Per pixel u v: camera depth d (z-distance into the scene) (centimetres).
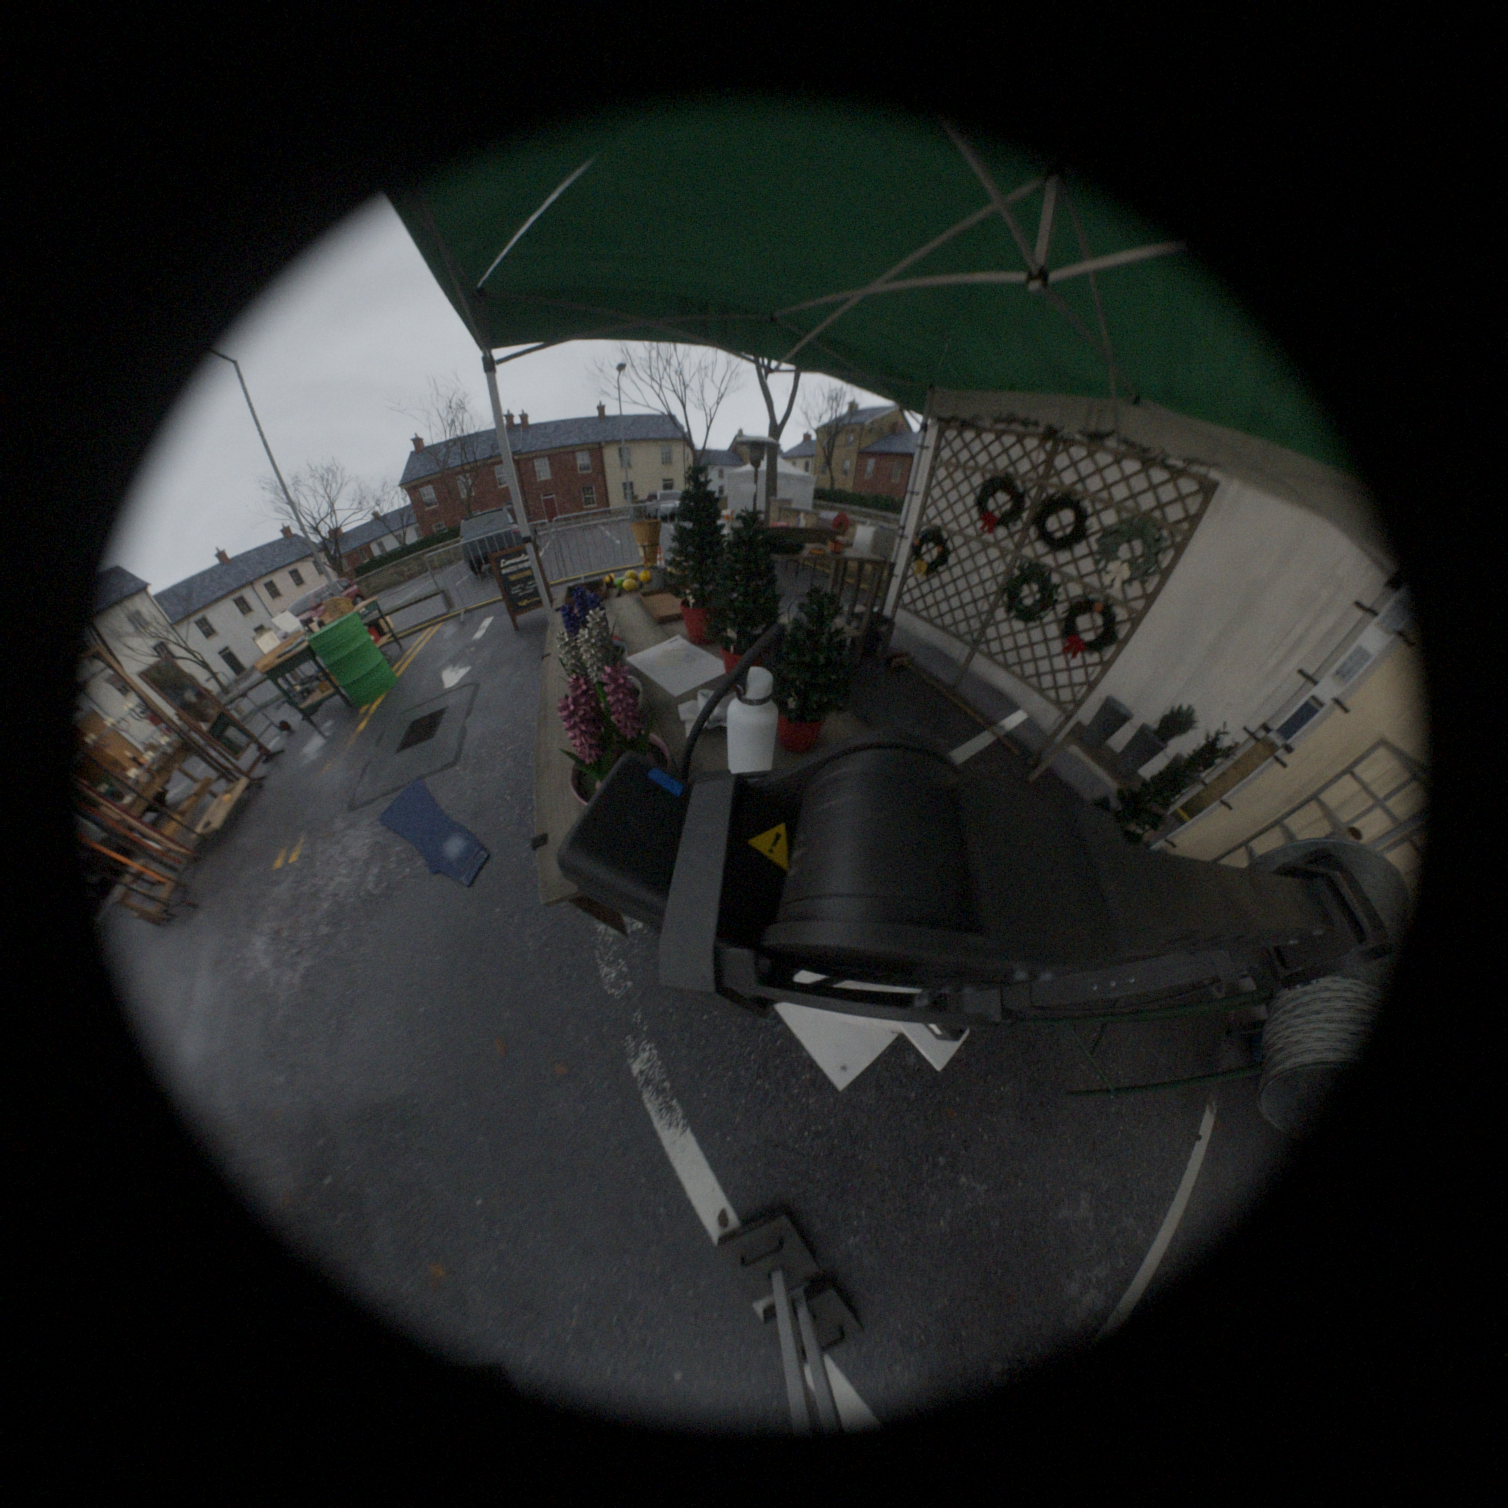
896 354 101.0
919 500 191.9
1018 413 96.2
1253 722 52.1
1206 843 80.3
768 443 370.9
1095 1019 47.2
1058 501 99.0
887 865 5.9
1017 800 6.7
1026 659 173.4
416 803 125.6
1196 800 124.6
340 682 167.5
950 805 6.9
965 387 110.6
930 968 5.1
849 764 8.5
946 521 181.8
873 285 41.4
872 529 182.2
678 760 60.6
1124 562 86.0
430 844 110.8
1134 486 68.3
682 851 9.7
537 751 60.7
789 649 47.5
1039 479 105.0
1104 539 88.6
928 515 192.5
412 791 130.7
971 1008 29.0
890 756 8.0
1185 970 11.2
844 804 7.6
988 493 133.3
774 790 11.6
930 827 6.3
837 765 8.8
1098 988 18.0
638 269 42.9
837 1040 76.6
